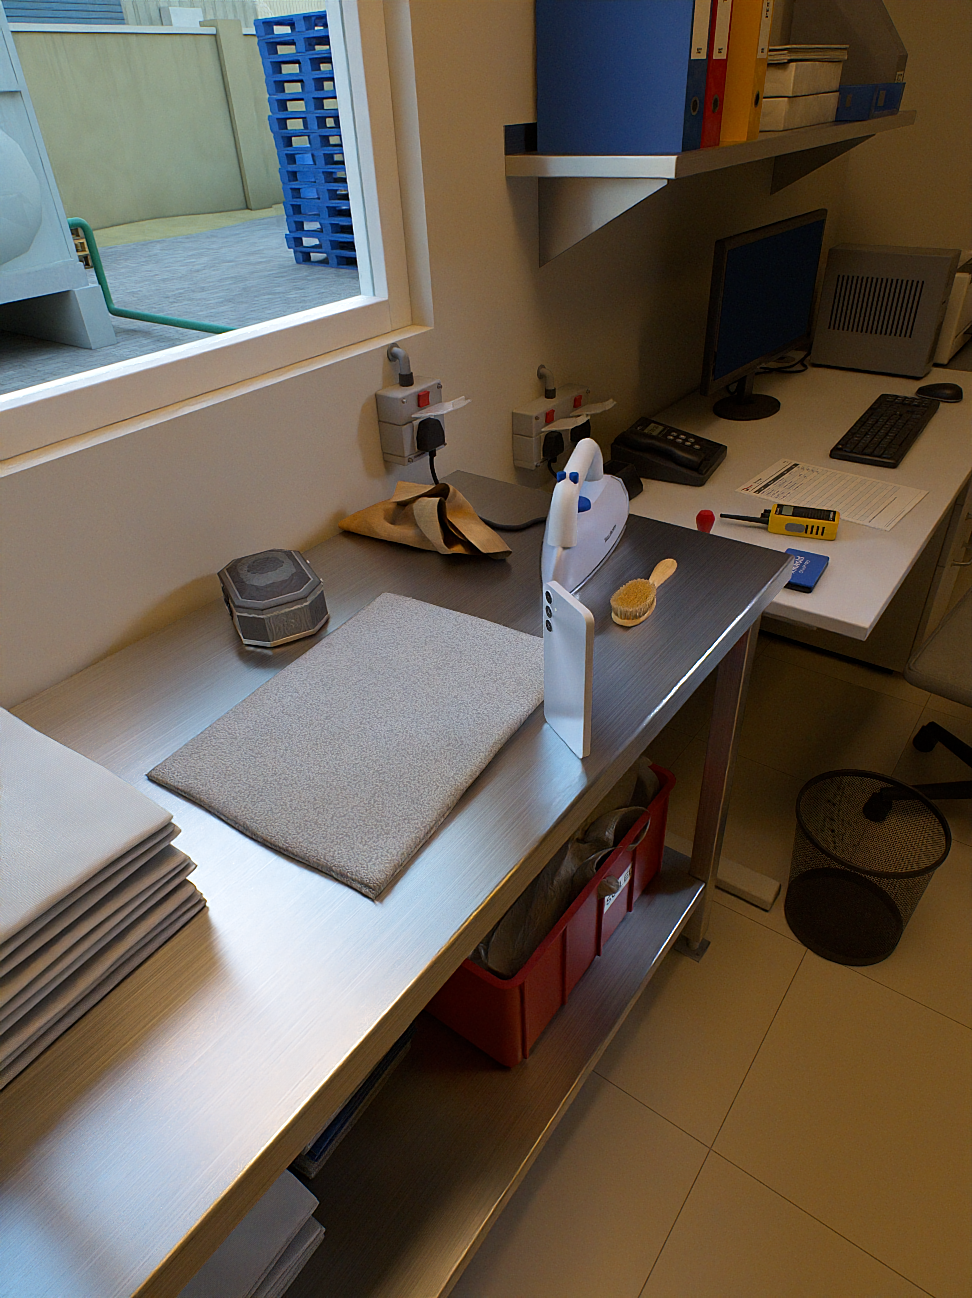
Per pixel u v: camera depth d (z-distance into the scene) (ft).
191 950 2.105
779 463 5.634
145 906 2.041
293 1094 1.789
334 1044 1.879
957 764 6.528
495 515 4.170
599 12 3.853
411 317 4.291
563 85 4.125
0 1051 1.792
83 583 3.118
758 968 5.116
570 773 2.584
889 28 6.166
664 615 3.322
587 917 4.052
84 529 3.054
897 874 4.500
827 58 5.130
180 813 2.514
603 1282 3.812
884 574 4.347
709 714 7.176
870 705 7.181
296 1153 1.791
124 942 2.005
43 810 2.033
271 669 3.129
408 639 3.197
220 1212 1.625
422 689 2.926
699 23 3.666
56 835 1.959
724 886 5.563
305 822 2.414
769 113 4.925
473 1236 3.365
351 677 3.002
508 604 3.446
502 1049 3.830
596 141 4.144
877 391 6.814
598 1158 4.253
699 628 3.232
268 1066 1.843
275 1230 3.131
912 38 7.695
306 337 3.784
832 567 4.433
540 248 4.727
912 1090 4.465
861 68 6.137
